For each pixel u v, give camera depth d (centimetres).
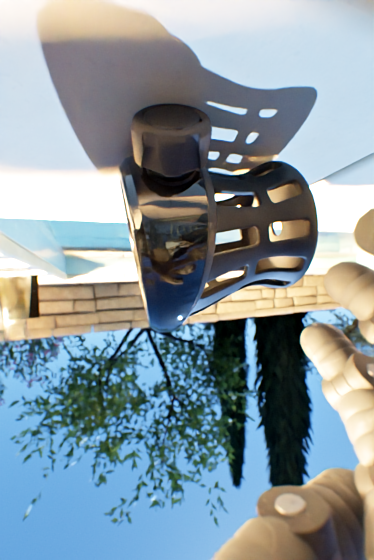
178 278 10.7
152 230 10.1
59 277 115.2
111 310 225.4
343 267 7.6
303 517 5.4
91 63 8.6
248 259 12.9
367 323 6.9
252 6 7.1
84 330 210.0
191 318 243.2
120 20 7.3
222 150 14.6
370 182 20.6
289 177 13.3
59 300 211.3
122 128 12.1
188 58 8.6
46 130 12.0
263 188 13.2
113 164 15.5
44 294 202.7
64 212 24.0
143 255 10.4
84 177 17.0
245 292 266.9
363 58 9.0
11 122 11.3
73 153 14.1
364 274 7.2
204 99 10.6
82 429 370.3
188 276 10.7
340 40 8.3
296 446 595.2
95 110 10.9
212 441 441.7
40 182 17.5
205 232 10.4
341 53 8.7
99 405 352.5
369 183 20.8
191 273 10.7
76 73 9.0
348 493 6.2
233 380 615.9
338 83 10.1
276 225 34.0
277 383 593.2
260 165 15.2
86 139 12.9
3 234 46.0
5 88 9.5
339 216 30.9
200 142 9.3
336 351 7.6
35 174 16.3
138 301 228.1
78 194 19.9
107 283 219.1
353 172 18.6
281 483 614.8
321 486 6.4
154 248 10.2
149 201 10.2
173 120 9.4
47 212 23.8
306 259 13.7
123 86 9.7
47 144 13.1
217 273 12.2
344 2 7.4
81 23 7.3
